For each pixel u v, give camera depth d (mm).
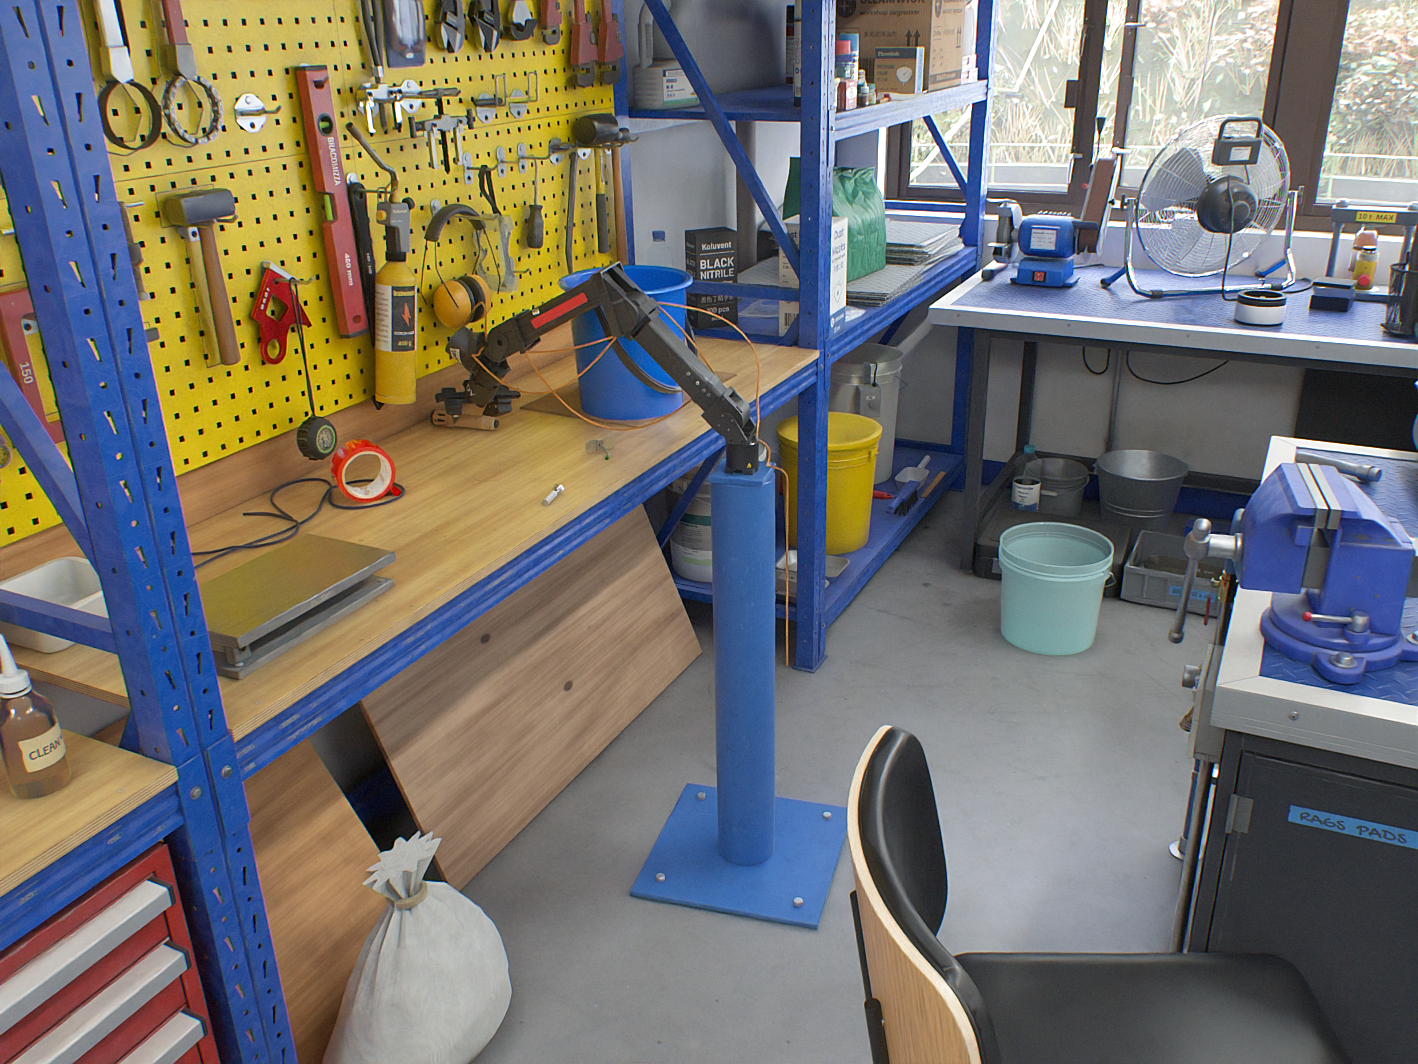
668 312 2414
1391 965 1549
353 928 2221
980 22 3908
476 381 2329
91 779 1348
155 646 1324
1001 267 3997
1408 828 1475
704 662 3379
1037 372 4338
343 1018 1949
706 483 3374
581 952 2349
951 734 3024
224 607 1597
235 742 1452
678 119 3001
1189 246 3658
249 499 2116
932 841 1398
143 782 1341
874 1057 1185
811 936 2377
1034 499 4061
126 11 1738
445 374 2544
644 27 2959
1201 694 1726
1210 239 3680
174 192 1858
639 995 2244
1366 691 1470
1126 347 3399
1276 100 3810
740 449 2222
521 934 2398
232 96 1926
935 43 3431
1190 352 3329
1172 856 2579
